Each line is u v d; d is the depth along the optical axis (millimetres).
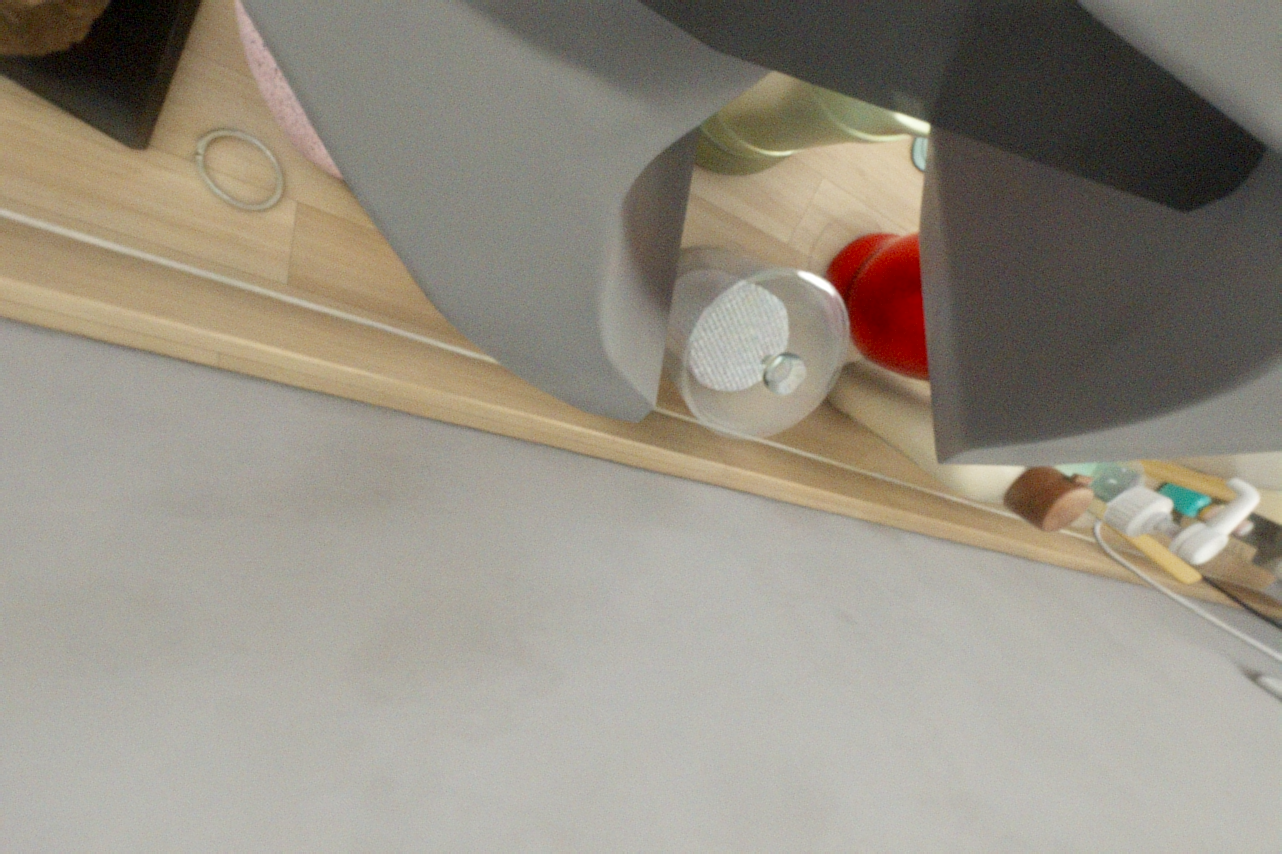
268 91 155
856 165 264
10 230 179
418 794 92
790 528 278
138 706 87
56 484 117
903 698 181
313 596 119
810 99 139
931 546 357
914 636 227
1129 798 185
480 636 129
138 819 75
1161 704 276
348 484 159
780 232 272
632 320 52
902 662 203
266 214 207
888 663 198
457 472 191
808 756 139
